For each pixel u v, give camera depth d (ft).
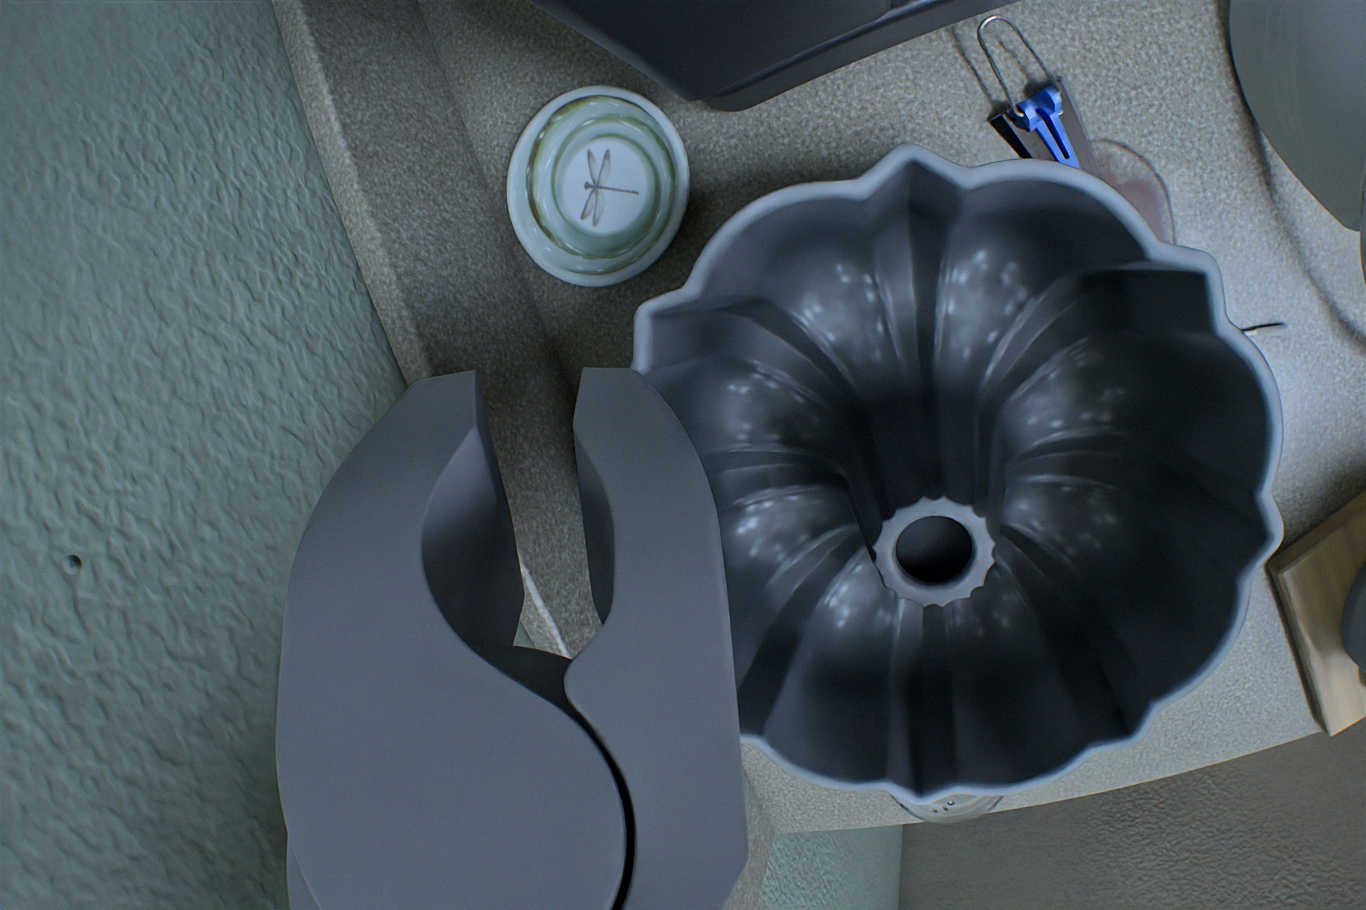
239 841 0.417
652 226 0.895
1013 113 0.691
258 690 0.493
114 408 0.424
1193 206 0.653
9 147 0.335
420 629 0.264
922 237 0.753
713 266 0.614
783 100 0.800
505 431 0.873
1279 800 1.886
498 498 0.458
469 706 0.243
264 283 0.610
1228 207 0.633
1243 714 0.855
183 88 0.520
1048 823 2.569
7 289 0.336
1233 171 0.612
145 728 0.380
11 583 0.310
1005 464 0.773
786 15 0.509
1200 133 0.613
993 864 2.511
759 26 0.517
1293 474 0.708
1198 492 0.634
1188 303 0.489
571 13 0.380
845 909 1.821
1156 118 0.631
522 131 0.937
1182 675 0.588
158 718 0.394
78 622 0.354
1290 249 0.612
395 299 0.741
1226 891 1.698
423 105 0.858
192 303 0.519
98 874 0.296
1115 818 2.372
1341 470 0.671
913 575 0.715
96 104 0.418
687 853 0.210
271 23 0.651
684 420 0.915
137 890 0.318
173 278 0.500
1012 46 0.668
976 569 0.626
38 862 0.260
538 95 0.906
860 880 2.060
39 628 0.322
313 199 0.699
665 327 0.693
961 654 0.932
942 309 0.805
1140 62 0.611
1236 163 0.606
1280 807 1.854
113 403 0.424
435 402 0.398
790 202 0.564
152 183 0.482
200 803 0.400
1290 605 0.729
